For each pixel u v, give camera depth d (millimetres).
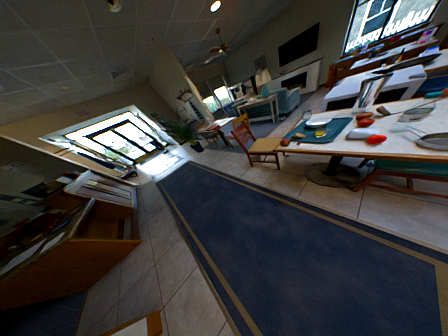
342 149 551
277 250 809
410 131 444
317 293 602
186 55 2902
